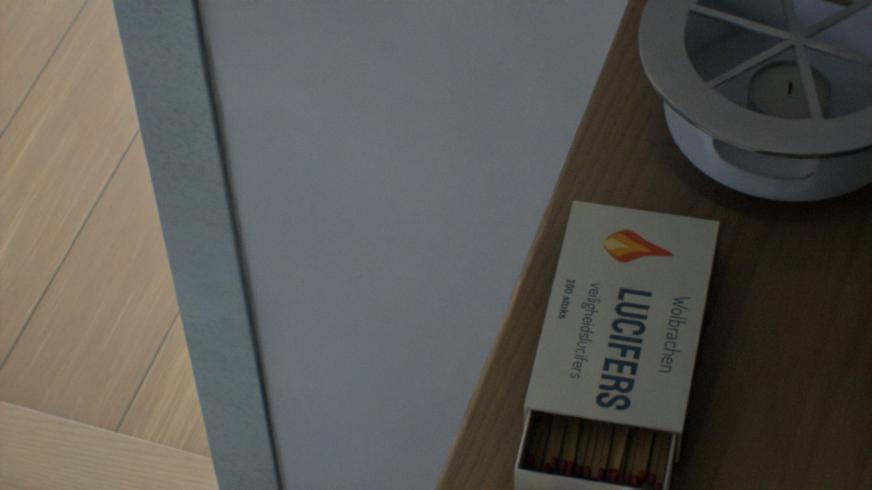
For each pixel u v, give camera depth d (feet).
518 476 2.649
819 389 2.784
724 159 3.029
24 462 6.294
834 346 2.830
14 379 6.516
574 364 2.737
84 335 6.620
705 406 2.773
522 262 4.226
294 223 4.381
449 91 3.900
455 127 3.973
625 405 2.691
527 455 2.721
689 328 2.769
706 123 2.861
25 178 7.070
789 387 2.788
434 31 3.788
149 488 6.217
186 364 6.531
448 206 4.166
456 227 4.209
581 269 2.841
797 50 2.947
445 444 4.851
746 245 2.952
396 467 5.003
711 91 2.900
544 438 2.708
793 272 2.917
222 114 4.179
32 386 6.496
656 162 3.061
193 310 4.731
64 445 6.330
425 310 4.466
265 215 4.394
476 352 4.523
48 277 6.782
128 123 7.221
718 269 2.925
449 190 4.126
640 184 3.034
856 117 2.858
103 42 7.488
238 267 4.543
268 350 4.793
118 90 7.328
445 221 4.206
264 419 4.998
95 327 6.640
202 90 4.109
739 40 3.187
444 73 3.866
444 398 4.704
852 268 2.917
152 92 4.167
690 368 2.726
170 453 6.297
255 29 3.947
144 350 6.573
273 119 4.137
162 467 6.265
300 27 3.900
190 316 4.755
